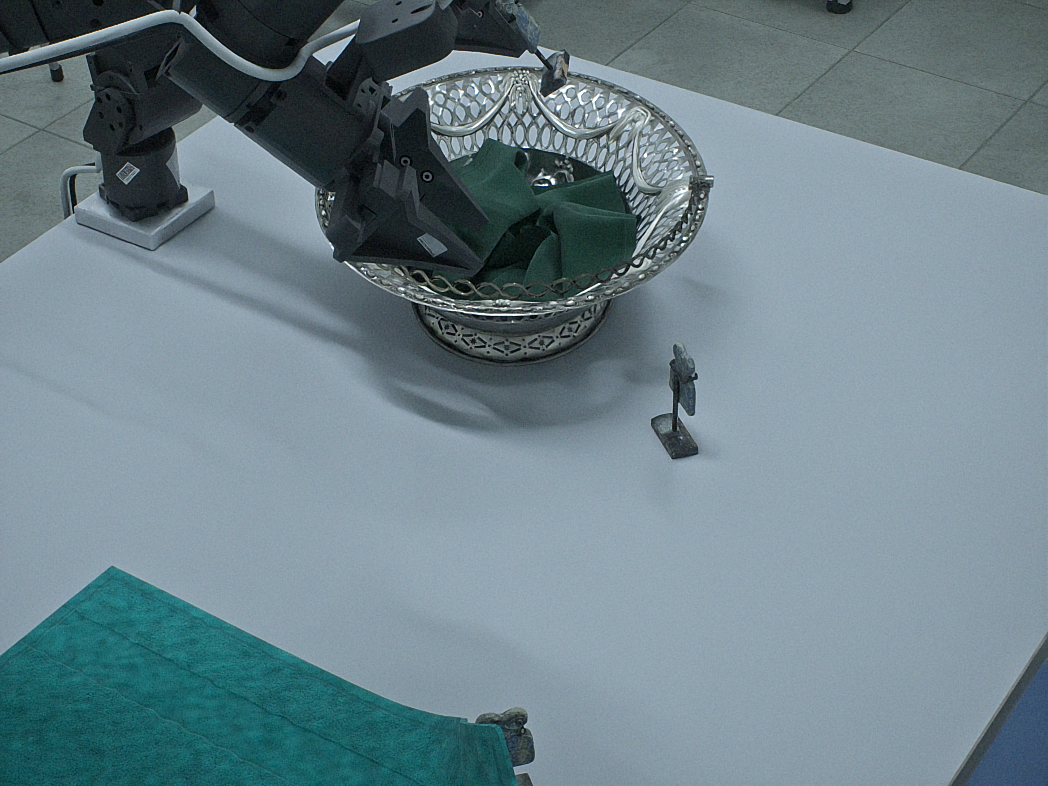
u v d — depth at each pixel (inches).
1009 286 70.35
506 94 72.77
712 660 56.92
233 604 58.64
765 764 54.04
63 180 74.73
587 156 72.02
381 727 54.85
